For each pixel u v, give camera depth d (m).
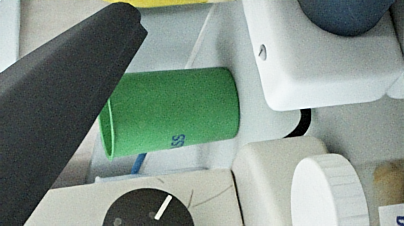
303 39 0.289
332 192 0.342
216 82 0.662
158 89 0.653
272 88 0.299
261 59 0.303
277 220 0.461
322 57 0.288
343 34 0.287
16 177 0.053
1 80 0.065
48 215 0.493
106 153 0.687
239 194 0.510
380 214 0.346
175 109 0.652
